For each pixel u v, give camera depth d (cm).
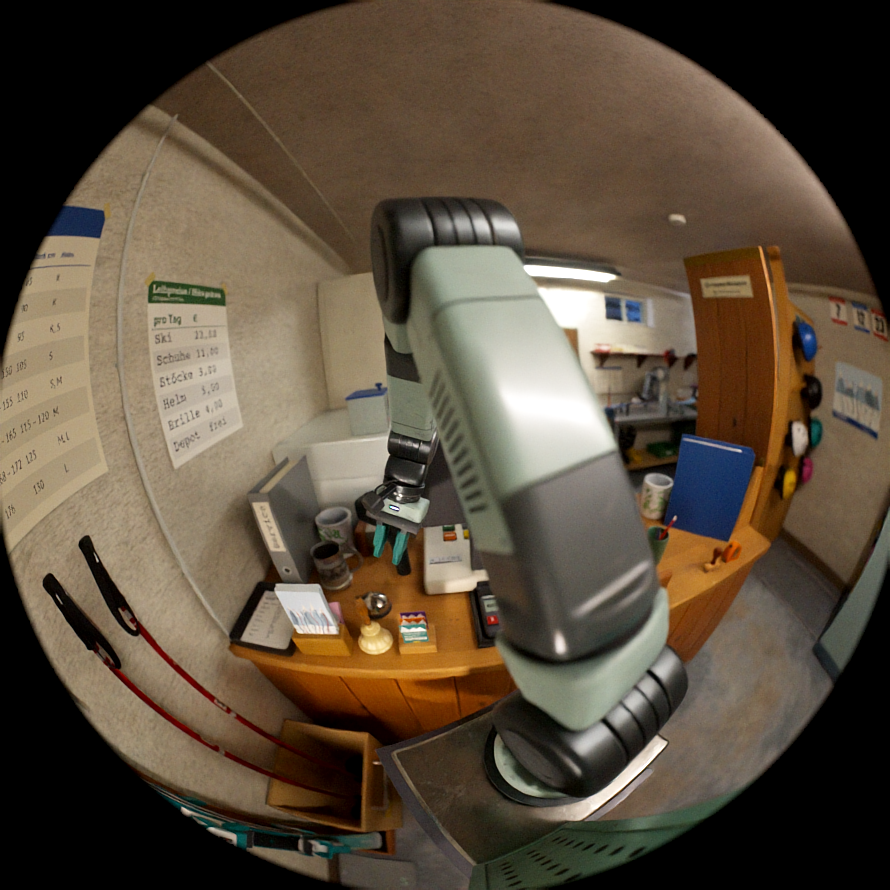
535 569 11.4
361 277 143.9
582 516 12.1
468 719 39.7
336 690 58.9
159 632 28.8
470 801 13.1
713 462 67.7
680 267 181.6
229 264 63.0
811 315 80.2
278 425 103.7
